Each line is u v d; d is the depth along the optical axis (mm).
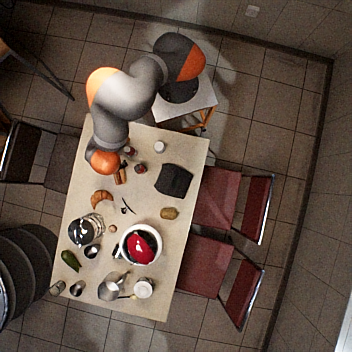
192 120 2237
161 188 1431
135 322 2223
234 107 2235
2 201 2246
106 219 1485
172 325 2220
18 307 1525
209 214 1762
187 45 1037
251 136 2231
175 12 2042
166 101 1479
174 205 1482
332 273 1560
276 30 1960
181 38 1043
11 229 1948
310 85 2230
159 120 1478
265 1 1675
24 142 1485
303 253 1986
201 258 1759
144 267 1480
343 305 1383
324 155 2014
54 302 2232
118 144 993
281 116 2230
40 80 2255
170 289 1477
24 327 2232
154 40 2248
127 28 2252
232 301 1521
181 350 2217
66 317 2230
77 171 1489
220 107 2236
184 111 1478
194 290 1757
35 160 2247
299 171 2224
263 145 2229
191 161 1483
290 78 2233
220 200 1762
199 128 2236
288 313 1950
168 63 959
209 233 2226
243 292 1439
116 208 1485
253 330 2212
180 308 2221
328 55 2094
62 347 2227
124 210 1484
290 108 2230
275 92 2233
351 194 1568
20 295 1523
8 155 1405
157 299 1477
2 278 1398
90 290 1481
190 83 1332
